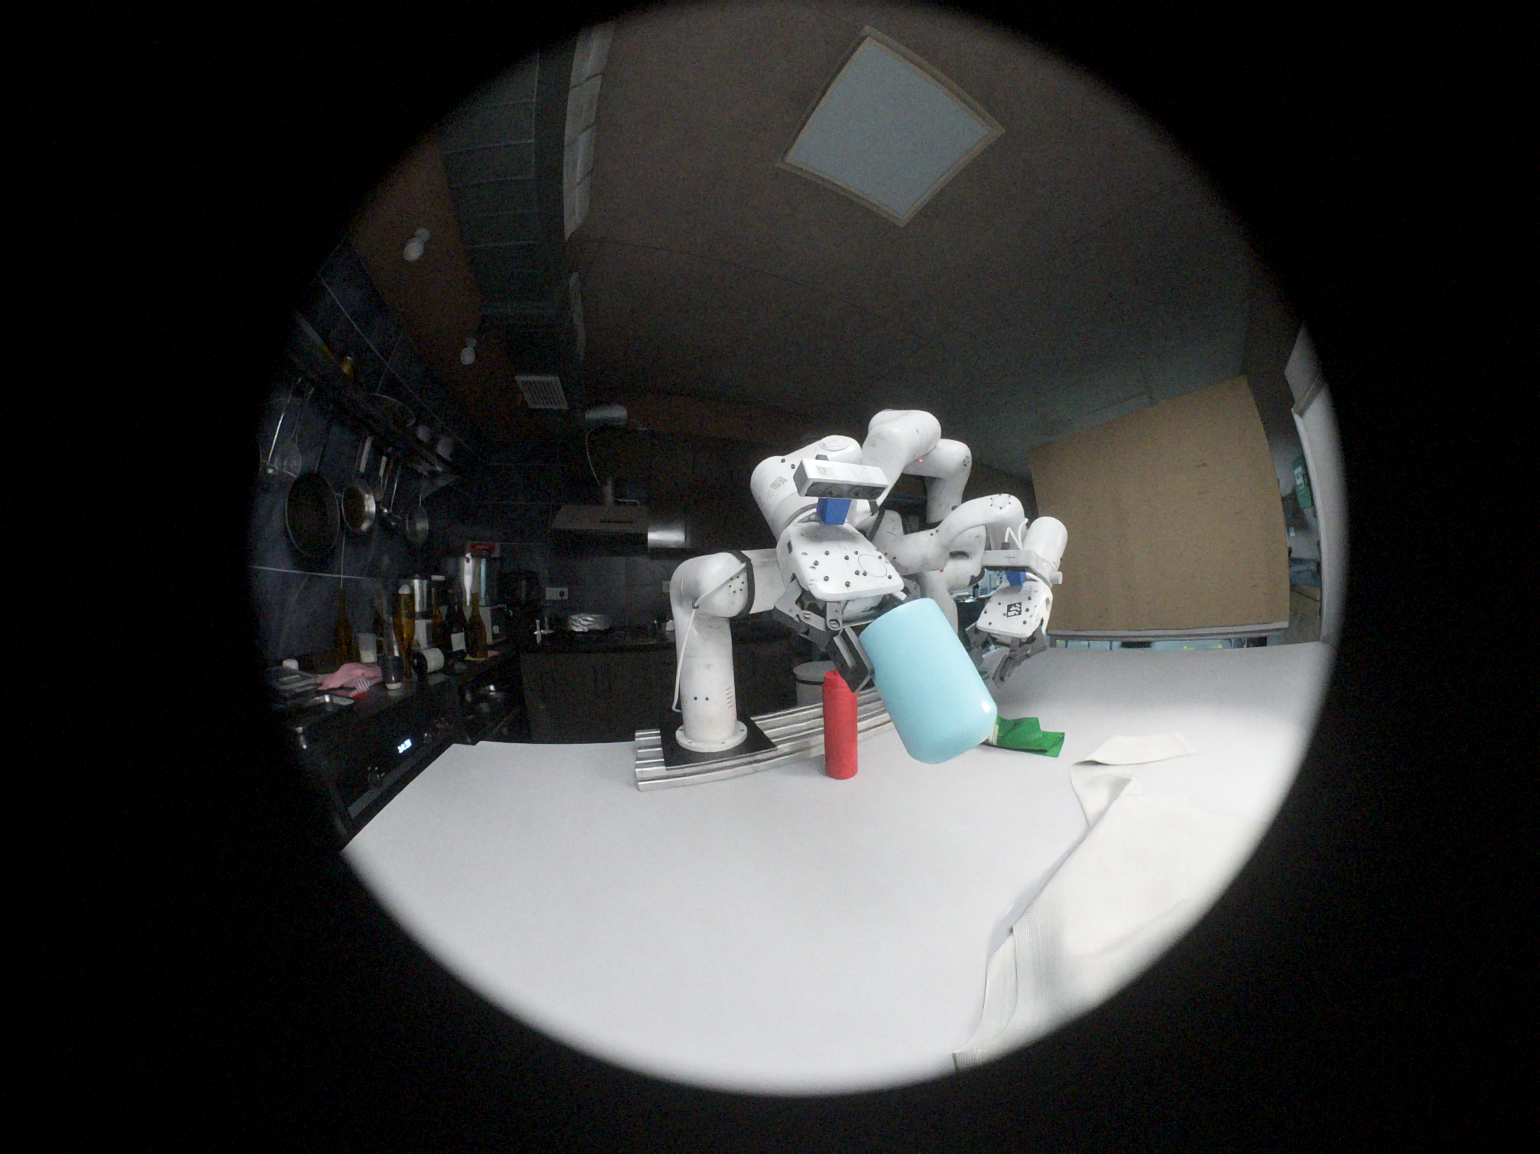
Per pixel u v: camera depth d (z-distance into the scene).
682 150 0.674
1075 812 0.217
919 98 0.433
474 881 0.109
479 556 1.220
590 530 1.672
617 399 2.327
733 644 1.924
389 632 0.601
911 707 0.176
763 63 0.345
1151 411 0.867
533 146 0.251
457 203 0.272
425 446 0.809
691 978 0.097
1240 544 0.526
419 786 0.188
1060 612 1.345
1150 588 0.918
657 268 1.288
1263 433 0.379
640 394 2.422
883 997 0.080
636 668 1.644
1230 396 0.493
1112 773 0.246
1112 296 1.147
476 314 0.768
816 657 2.323
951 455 0.604
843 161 0.759
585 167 0.540
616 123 0.472
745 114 0.556
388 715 0.337
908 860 0.232
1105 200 0.581
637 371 2.165
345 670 0.324
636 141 0.580
